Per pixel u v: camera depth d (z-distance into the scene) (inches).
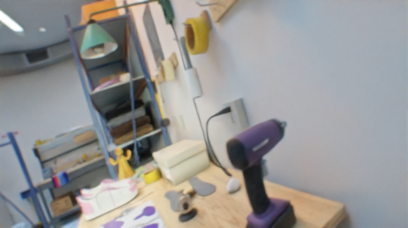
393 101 12.47
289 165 23.29
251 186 16.00
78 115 165.83
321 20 15.27
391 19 11.59
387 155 13.62
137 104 69.40
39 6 107.93
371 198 15.45
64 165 158.99
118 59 106.70
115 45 36.64
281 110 21.93
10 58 139.85
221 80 30.84
